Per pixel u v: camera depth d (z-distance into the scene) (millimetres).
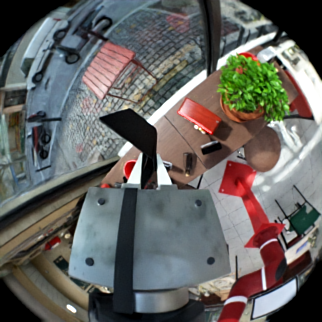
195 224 80
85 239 64
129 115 209
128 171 566
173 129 493
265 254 315
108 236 69
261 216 569
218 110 393
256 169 607
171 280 50
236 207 1401
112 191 98
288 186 939
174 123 483
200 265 57
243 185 1049
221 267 53
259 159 579
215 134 430
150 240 71
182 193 101
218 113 397
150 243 69
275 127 876
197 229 77
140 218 82
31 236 379
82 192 765
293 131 726
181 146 503
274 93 112
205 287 1216
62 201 609
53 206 540
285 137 829
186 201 96
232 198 1396
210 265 56
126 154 629
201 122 352
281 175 981
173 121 482
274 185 1065
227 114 365
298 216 588
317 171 513
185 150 502
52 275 1687
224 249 64
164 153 544
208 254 62
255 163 599
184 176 540
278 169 991
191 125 458
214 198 1506
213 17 92
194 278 50
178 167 538
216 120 334
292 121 691
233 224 1485
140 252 64
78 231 67
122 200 92
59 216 700
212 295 2008
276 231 385
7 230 188
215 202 1516
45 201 488
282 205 1034
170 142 517
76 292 1822
